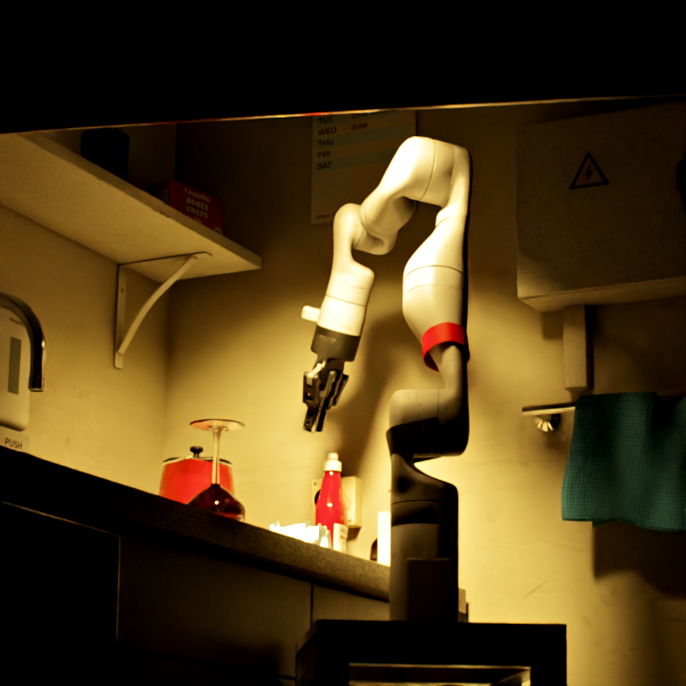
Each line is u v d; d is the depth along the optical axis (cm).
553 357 317.7
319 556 266.7
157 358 349.4
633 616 300.5
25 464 206.4
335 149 346.4
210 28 35.5
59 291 323.0
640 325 312.0
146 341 346.6
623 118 310.7
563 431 313.7
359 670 260.5
